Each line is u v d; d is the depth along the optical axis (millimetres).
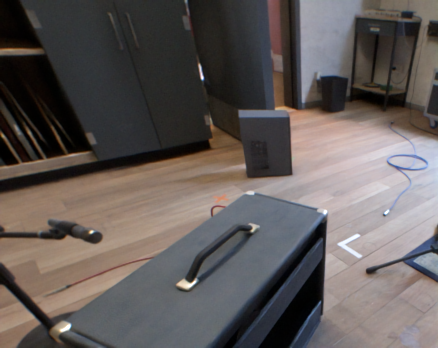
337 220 1617
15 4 1460
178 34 1764
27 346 928
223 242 597
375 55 3570
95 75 1613
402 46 3331
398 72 3446
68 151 1876
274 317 668
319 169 2112
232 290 546
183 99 1953
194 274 547
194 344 457
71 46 1500
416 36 3152
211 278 566
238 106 2206
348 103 3627
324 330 1062
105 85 1661
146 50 1703
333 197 1810
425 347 1030
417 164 2278
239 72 2004
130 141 1874
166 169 1978
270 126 1771
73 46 1505
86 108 1656
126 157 1969
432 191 1943
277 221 727
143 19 1628
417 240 1515
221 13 1881
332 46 3162
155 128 1931
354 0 3063
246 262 606
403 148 2530
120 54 1638
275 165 1934
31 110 1913
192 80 1933
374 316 1123
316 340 1028
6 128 1586
